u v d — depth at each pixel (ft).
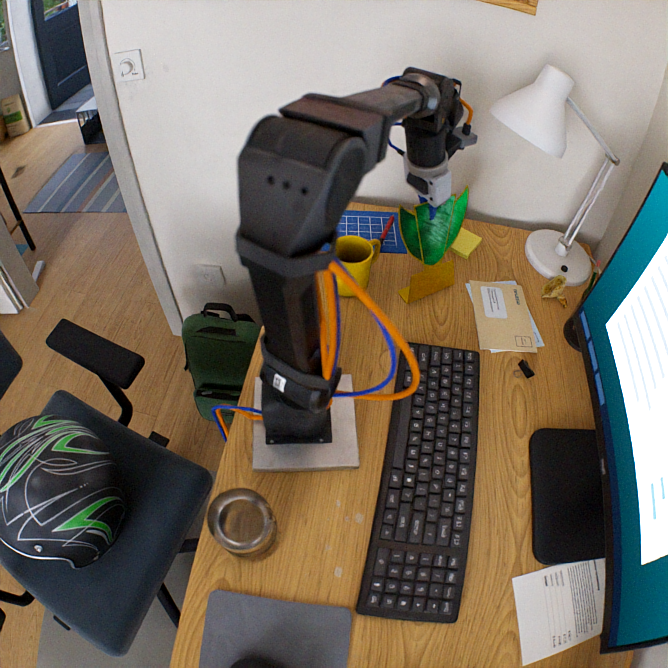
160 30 2.445
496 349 2.432
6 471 1.615
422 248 2.439
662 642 0.733
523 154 2.821
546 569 1.649
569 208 3.067
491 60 2.333
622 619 1.035
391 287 2.727
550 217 3.180
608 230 3.068
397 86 1.422
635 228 1.576
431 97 1.497
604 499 1.497
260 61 2.620
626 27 1.787
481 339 2.474
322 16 2.308
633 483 1.324
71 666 2.687
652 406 1.324
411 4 2.147
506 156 2.870
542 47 2.151
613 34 1.875
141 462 2.597
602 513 1.761
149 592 2.107
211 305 3.824
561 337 2.507
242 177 1.070
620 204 2.851
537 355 2.423
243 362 4.019
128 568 2.145
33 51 8.582
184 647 1.428
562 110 1.750
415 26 2.266
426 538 1.729
